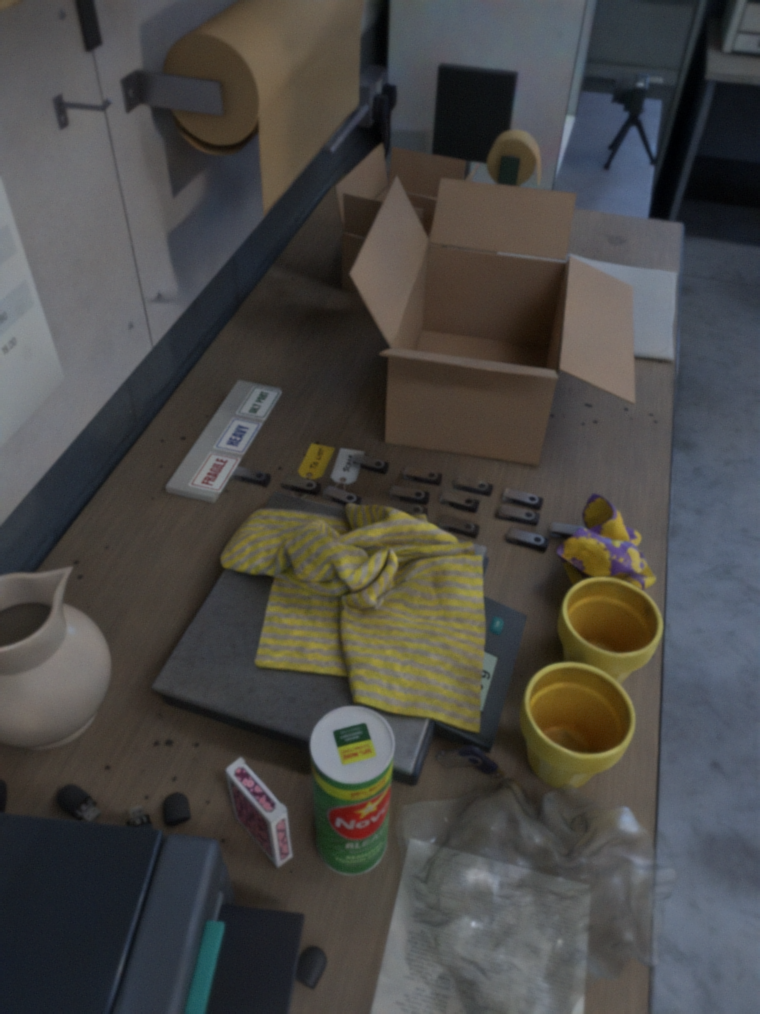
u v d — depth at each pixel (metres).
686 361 2.927
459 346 1.354
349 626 0.871
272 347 1.345
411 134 2.005
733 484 2.473
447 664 0.858
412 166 1.497
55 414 0.936
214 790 0.804
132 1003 0.556
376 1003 0.678
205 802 0.795
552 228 1.257
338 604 0.913
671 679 1.975
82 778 0.810
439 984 0.689
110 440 1.136
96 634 0.810
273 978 0.626
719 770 1.811
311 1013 0.672
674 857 1.673
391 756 0.640
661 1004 1.487
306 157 1.150
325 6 1.106
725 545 2.294
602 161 2.165
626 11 3.082
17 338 0.840
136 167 0.992
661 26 3.084
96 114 0.894
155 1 0.959
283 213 1.589
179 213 1.118
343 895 0.738
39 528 1.015
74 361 0.951
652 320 1.420
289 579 0.925
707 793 1.773
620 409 1.252
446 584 0.919
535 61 1.824
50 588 0.783
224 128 0.979
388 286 1.100
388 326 1.072
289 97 1.039
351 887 0.743
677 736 1.868
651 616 0.862
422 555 0.940
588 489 1.123
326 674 0.851
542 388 1.063
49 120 0.822
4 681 0.742
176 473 1.107
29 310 0.849
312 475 1.128
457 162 1.463
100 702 0.811
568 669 0.806
